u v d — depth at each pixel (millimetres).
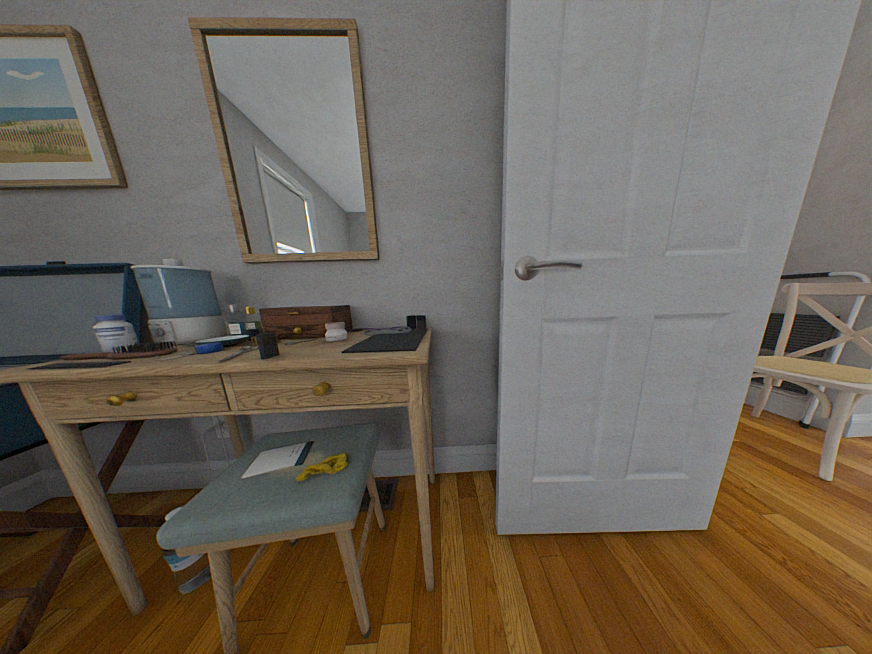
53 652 516
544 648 497
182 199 738
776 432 1206
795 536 702
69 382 437
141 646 521
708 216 517
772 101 472
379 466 980
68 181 695
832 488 863
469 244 807
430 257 811
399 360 427
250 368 418
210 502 432
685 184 506
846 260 1128
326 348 519
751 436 1180
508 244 529
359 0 647
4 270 720
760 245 528
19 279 727
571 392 617
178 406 458
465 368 913
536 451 665
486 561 664
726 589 584
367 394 470
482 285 842
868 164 1061
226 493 452
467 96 709
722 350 586
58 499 936
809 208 1233
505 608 563
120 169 706
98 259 766
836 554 652
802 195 505
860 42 1069
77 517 597
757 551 666
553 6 432
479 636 518
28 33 617
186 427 917
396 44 673
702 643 497
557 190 510
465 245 808
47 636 542
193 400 456
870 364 1076
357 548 711
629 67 455
